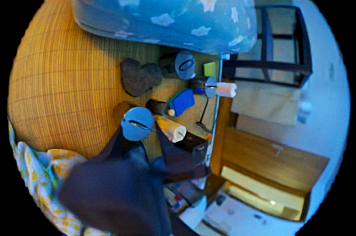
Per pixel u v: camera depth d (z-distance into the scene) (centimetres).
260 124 195.0
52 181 13.6
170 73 31.4
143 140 36.0
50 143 17.4
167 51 35.1
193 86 42.9
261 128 194.1
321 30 68.4
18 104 9.7
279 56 125.5
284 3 90.0
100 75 24.0
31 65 11.4
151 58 32.1
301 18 45.8
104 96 25.7
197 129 55.3
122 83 25.9
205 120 58.6
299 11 44.7
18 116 9.8
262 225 77.9
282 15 102.2
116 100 28.0
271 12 113.4
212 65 51.4
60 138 19.4
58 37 14.7
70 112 20.6
